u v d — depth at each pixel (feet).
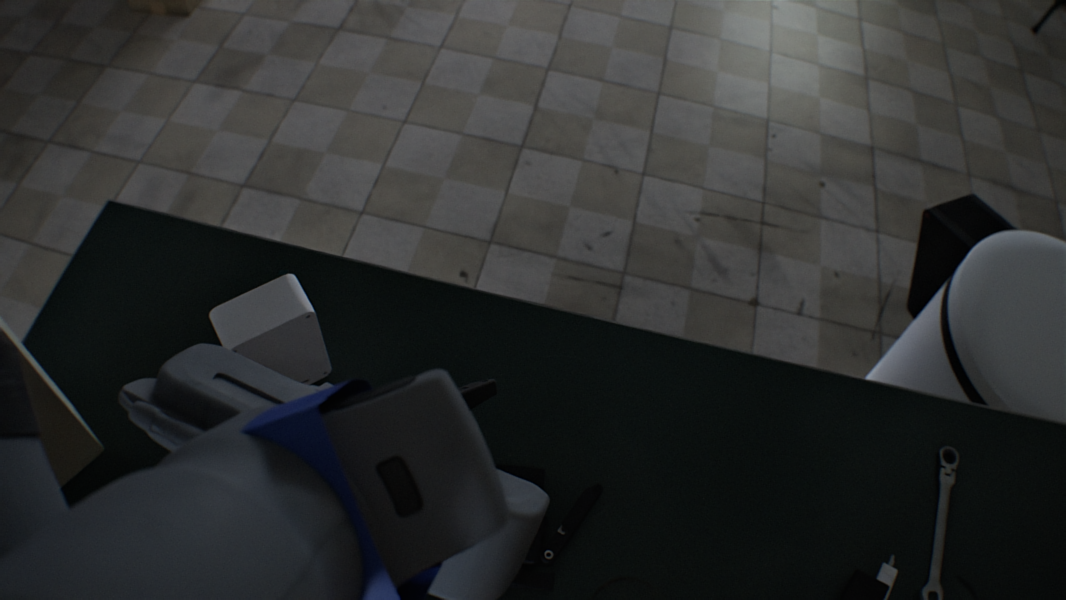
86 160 6.140
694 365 2.477
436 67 7.006
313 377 2.319
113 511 0.610
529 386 2.396
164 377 1.138
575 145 6.579
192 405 1.126
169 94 6.626
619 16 7.628
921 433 2.386
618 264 5.928
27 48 6.915
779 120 6.968
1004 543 2.178
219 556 0.618
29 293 5.376
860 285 5.991
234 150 6.297
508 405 2.355
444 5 7.530
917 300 3.797
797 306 5.833
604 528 2.161
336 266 2.587
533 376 2.416
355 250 5.824
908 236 6.321
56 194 5.917
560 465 2.260
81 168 6.088
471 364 2.423
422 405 0.923
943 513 2.213
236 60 6.917
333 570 0.800
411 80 6.888
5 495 0.697
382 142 6.447
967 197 3.644
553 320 2.533
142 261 2.537
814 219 6.334
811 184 6.554
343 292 2.532
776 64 7.423
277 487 0.797
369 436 0.909
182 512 0.639
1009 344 3.014
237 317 2.034
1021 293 3.167
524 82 6.971
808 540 2.170
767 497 2.240
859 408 2.426
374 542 0.899
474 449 0.936
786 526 2.192
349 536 0.842
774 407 2.411
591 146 6.587
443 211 6.087
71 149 6.199
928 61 7.744
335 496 0.852
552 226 6.082
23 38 7.000
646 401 2.395
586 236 6.053
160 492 0.661
